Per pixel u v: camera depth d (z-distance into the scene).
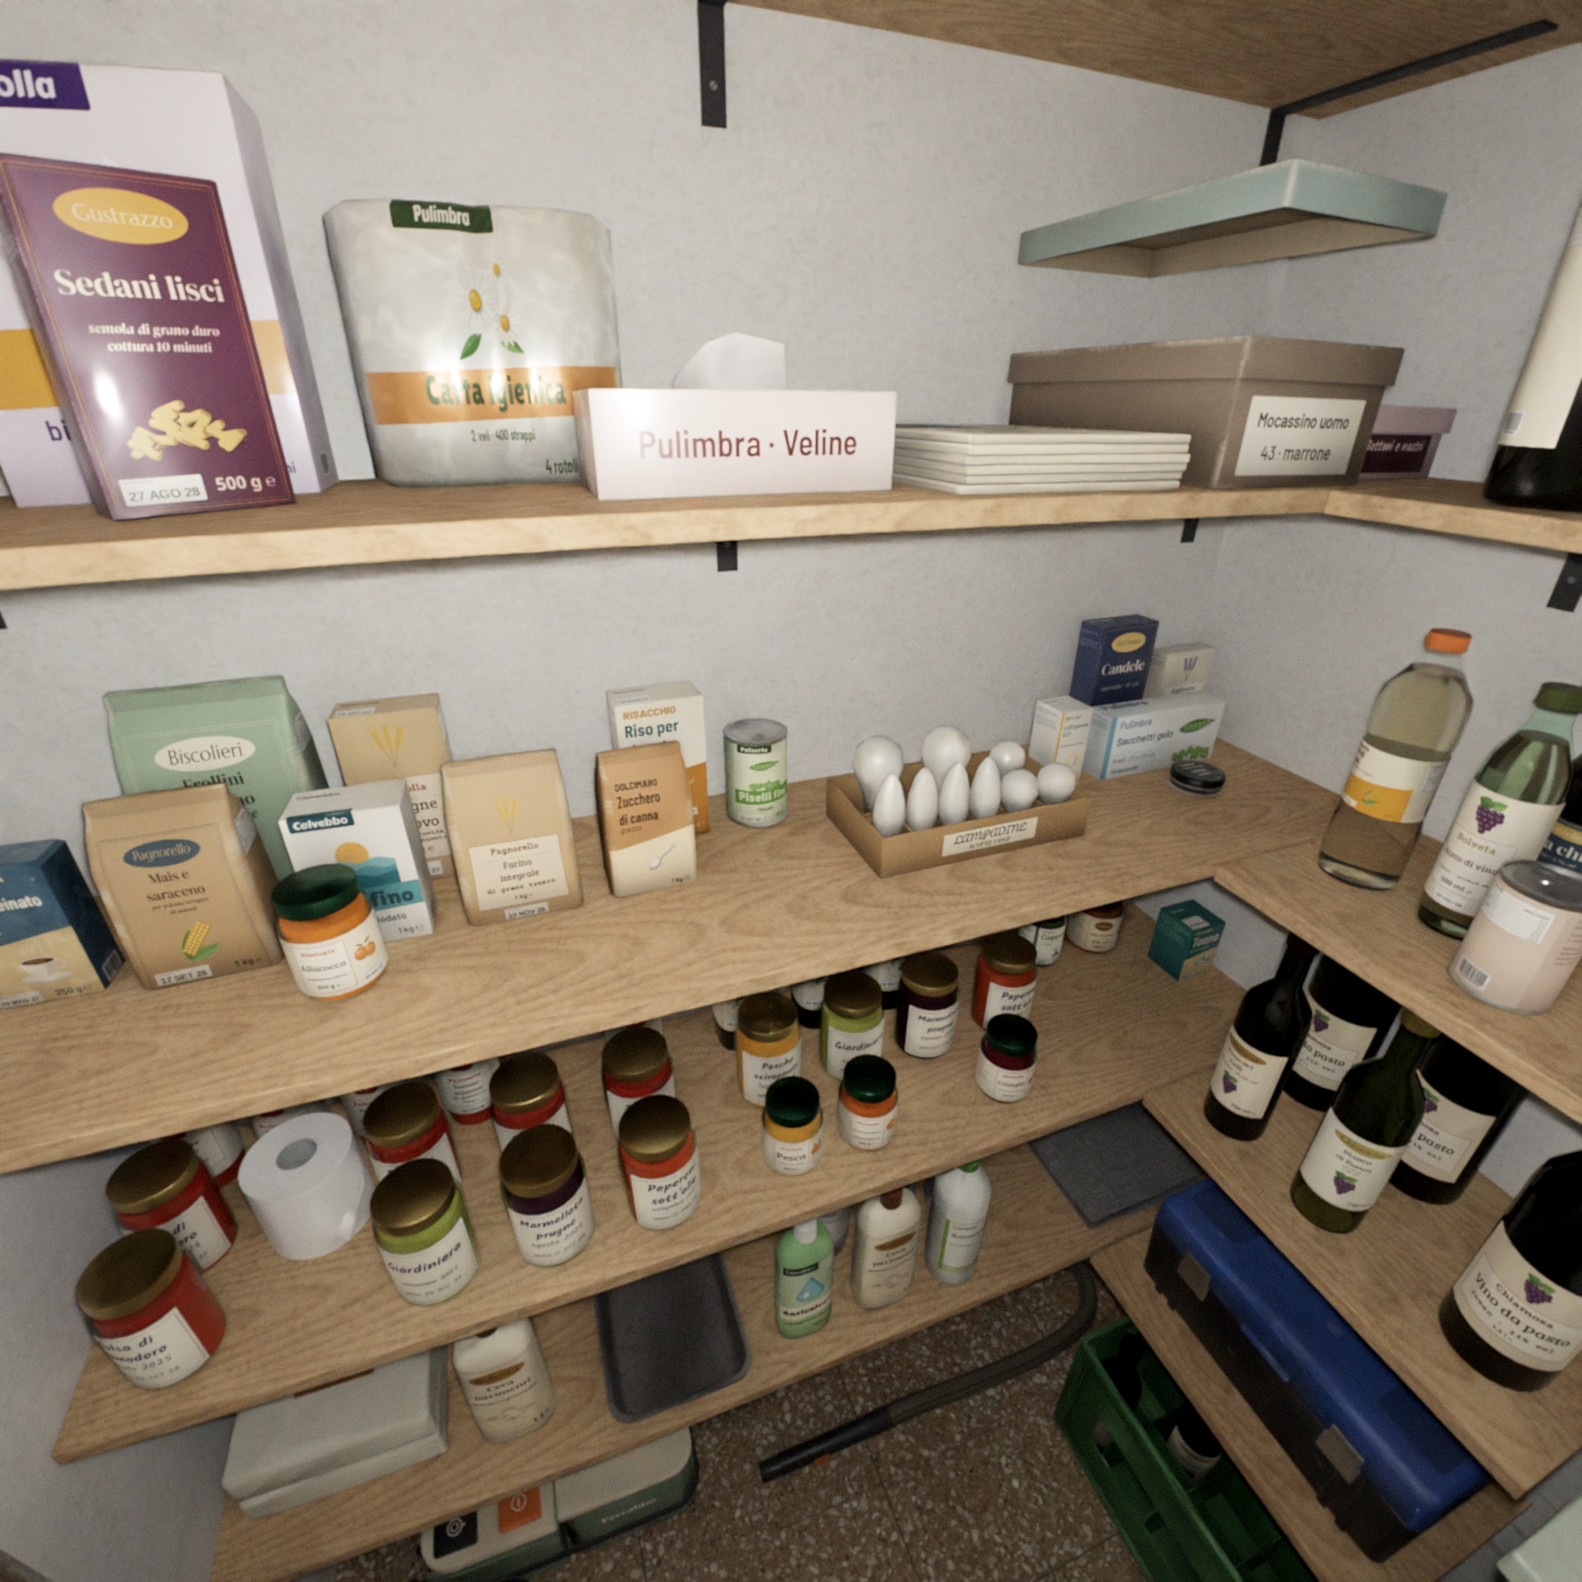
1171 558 1.071
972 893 0.780
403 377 0.565
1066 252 0.738
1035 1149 1.316
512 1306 0.752
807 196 0.721
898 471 0.650
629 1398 0.981
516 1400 0.902
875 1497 1.226
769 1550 1.165
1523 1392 0.674
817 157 0.710
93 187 0.394
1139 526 1.027
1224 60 0.721
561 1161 0.756
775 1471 1.237
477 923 0.720
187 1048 0.584
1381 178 0.562
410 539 0.428
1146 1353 1.330
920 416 0.855
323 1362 0.702
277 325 0.528
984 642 1.020
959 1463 1.268
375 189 0.610
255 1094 0.546
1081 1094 0.993
